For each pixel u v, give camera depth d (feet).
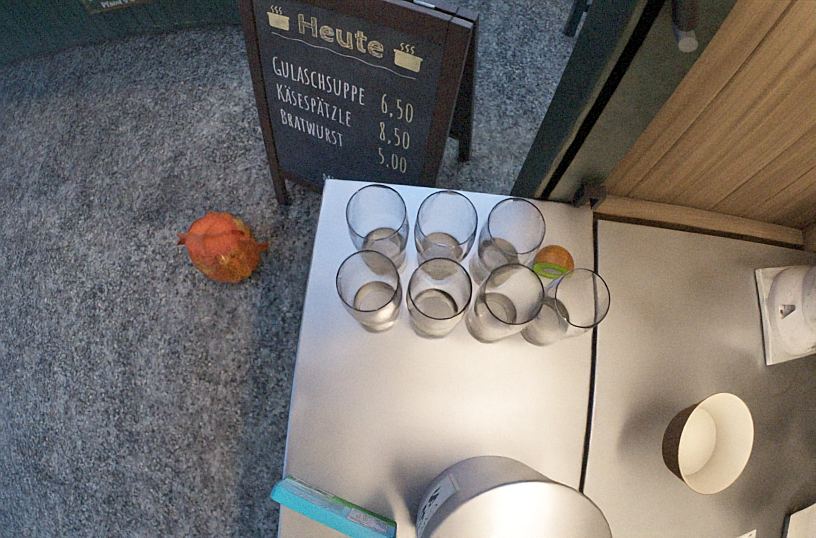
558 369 1.904
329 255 2.070
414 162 3.715
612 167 1.757
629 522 1.676
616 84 1.271
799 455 1.679
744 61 1.216
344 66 3.175
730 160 1.816
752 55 1.166
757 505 1.625
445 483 1.537
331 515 1.514
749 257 2.027
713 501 1.666
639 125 1.447
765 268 1.945
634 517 1.682
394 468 1.798
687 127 1.673
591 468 1.768
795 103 1.292
